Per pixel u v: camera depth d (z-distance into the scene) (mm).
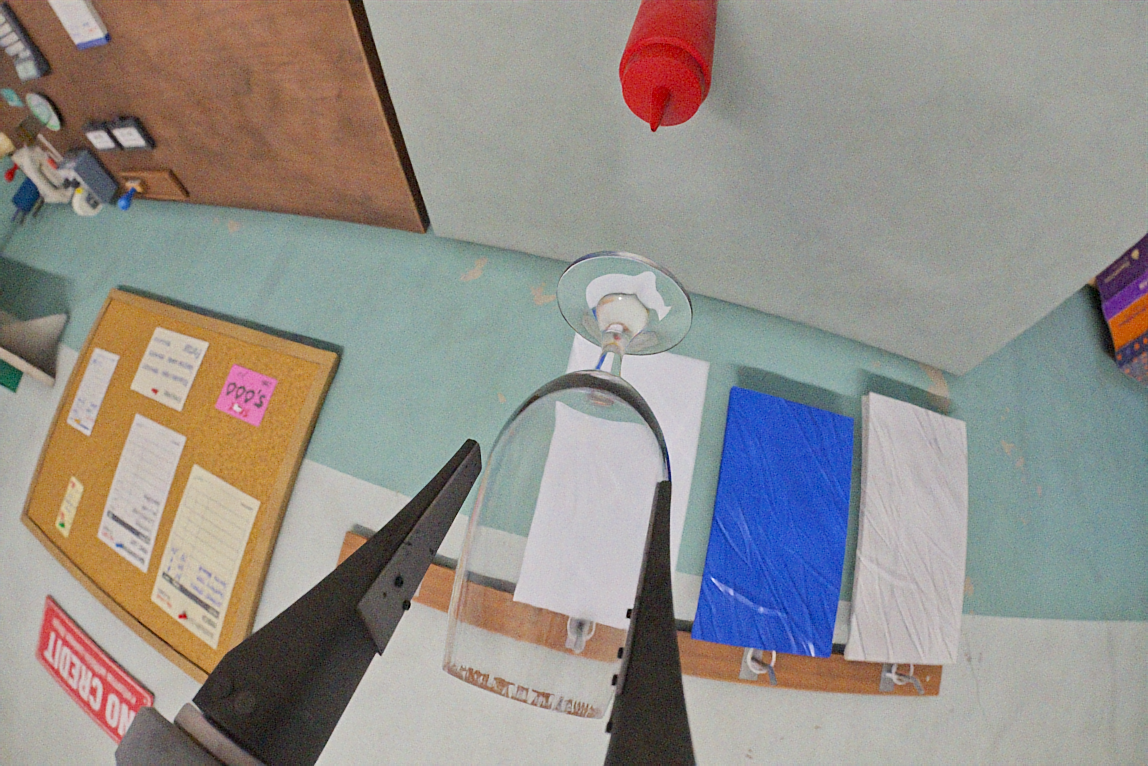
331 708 78
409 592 108
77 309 681
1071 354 683
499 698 490
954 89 294
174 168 665
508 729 476
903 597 483
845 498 530
